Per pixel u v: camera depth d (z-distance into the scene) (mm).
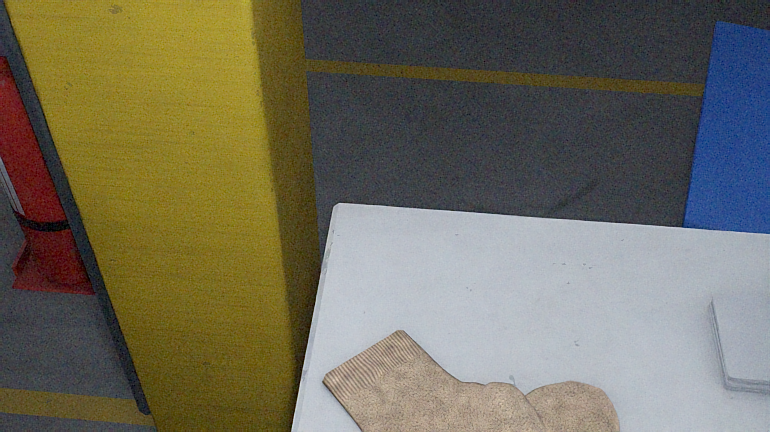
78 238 955
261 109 778
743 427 579
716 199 862
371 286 657
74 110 797
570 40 2443
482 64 2370
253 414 1156
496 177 2083
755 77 989
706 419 583
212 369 1087
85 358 1742
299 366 1103
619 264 672
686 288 657
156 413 1179
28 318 1806
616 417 579
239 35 719
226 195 858
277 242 906
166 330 1036
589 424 570
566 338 626
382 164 2111
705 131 928
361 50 2410
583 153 2139
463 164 2112
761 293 654
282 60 847
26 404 1671
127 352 1112
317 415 585
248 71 745
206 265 940
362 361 603
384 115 2230
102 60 752
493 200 2033
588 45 2428
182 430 1206
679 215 2003
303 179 1026
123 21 720
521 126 2204
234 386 1111
